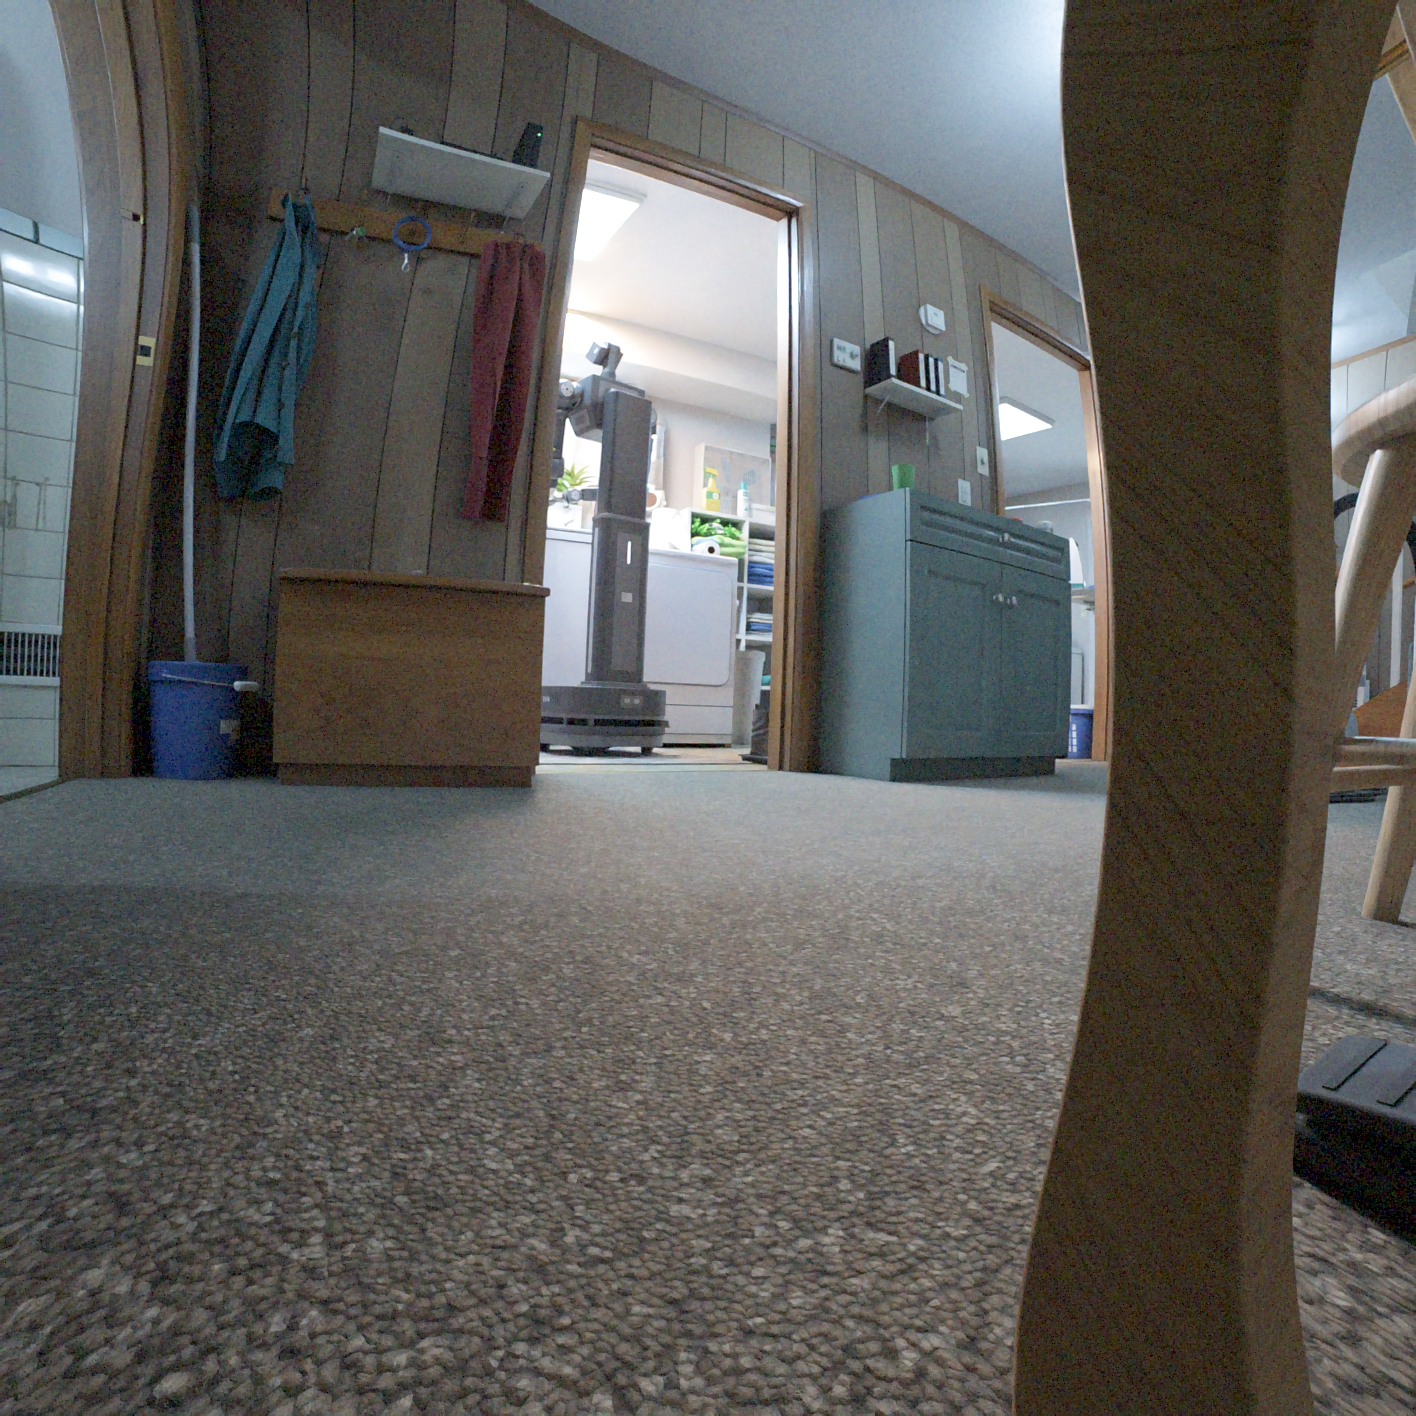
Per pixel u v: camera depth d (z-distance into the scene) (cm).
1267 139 11.4
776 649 250.8
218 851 78.9
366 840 96.4
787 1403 16.3
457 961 53.7
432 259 180.6
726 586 368.8
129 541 128.3
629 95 207.1
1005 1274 20.7
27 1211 21.9
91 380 122.8
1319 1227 22.8
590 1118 32.7
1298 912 12.0
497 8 184.2
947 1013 46.6
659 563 352.2
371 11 167.6
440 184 171.4
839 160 251.9
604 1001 48.4
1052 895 78.7
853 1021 45.9
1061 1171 14.7
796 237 242.3
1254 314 11.5
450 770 163.0
